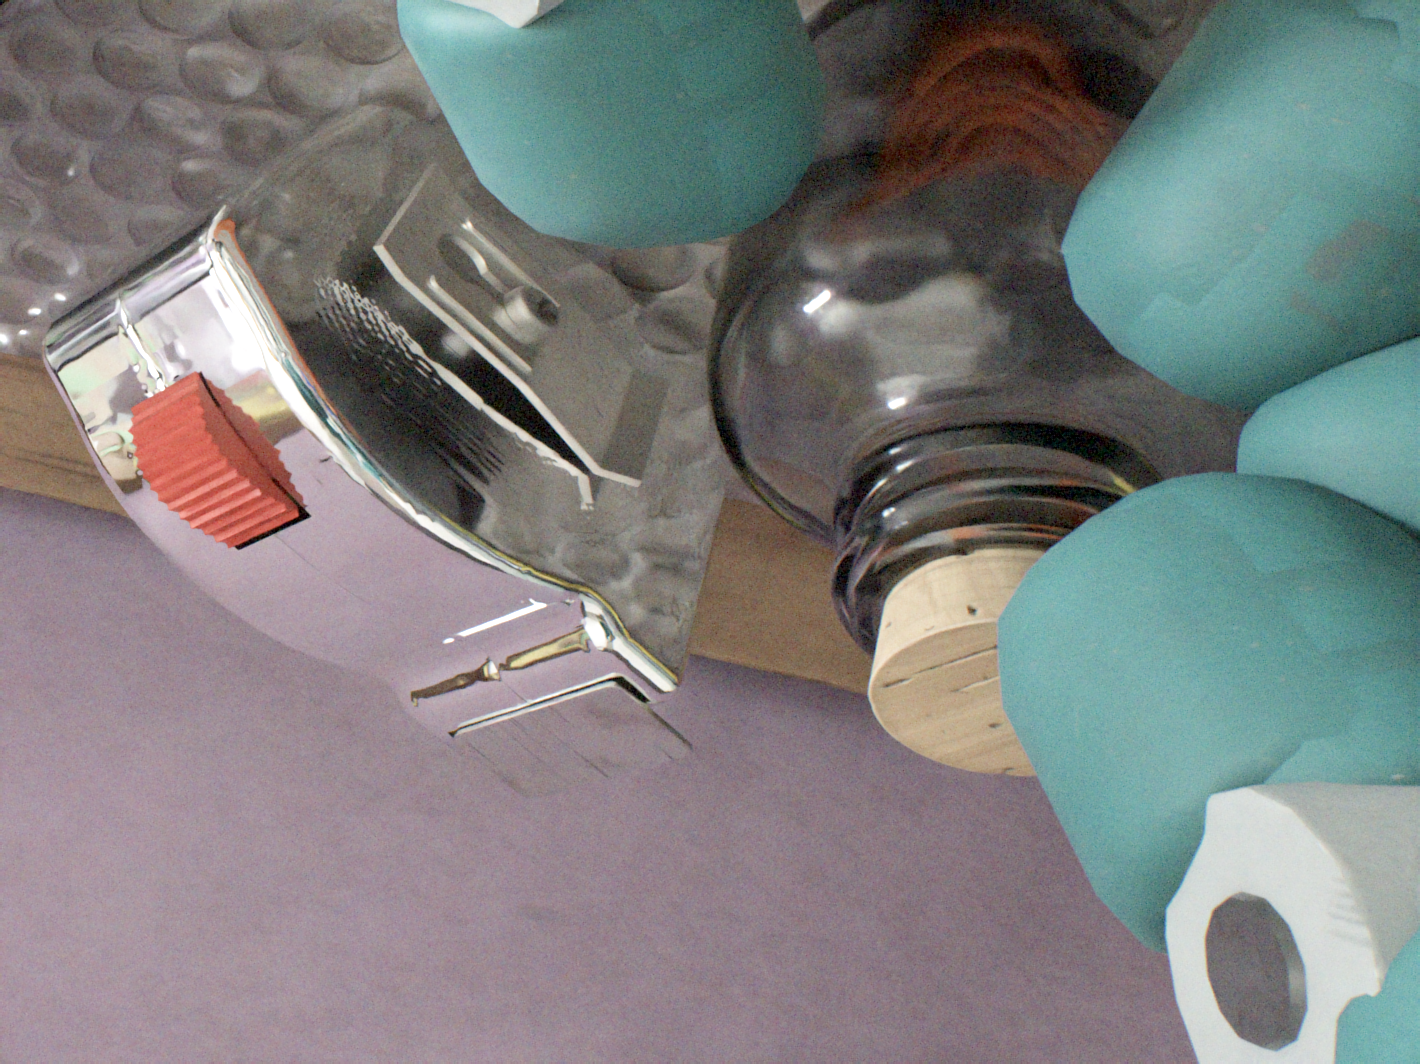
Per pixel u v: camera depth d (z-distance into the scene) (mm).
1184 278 74
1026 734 72
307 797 224
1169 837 60
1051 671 69
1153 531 68
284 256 149
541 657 154
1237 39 74
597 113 86
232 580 154
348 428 141
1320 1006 50
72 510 274
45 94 205
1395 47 67
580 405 163
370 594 150
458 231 166
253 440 145
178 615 254
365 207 163
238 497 145
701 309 194
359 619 154
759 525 213
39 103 206
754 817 223
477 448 151
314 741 232
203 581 156
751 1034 193
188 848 215
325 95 192
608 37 83
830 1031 194
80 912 206
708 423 184
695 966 202
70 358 158
